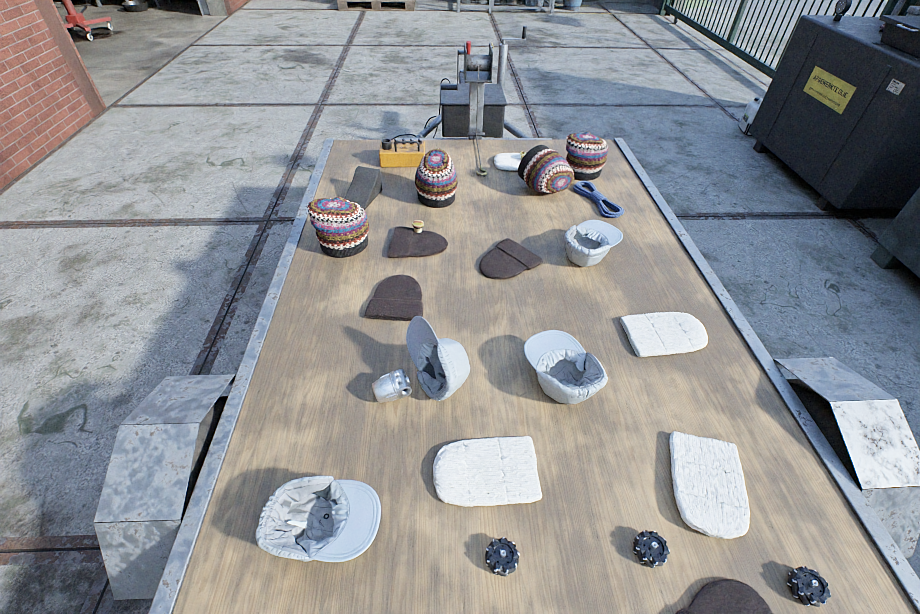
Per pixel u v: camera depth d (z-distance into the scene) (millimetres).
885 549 1099
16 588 1457
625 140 3955
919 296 2576
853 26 3077
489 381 1453
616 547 1106
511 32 6409
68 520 1614
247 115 4175
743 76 5280
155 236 2829
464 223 2080
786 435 1334
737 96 4801
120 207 3054
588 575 1061
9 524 1597
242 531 1114
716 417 1374
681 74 5270
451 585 1041
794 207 3232
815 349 2272
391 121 4135
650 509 1173
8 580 1473
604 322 1650
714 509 1144
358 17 6854
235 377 1429
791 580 1042
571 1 7363
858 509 1169
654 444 1306
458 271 1837
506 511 1163
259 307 2402
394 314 1625
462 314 1664
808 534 1134
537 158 2155
